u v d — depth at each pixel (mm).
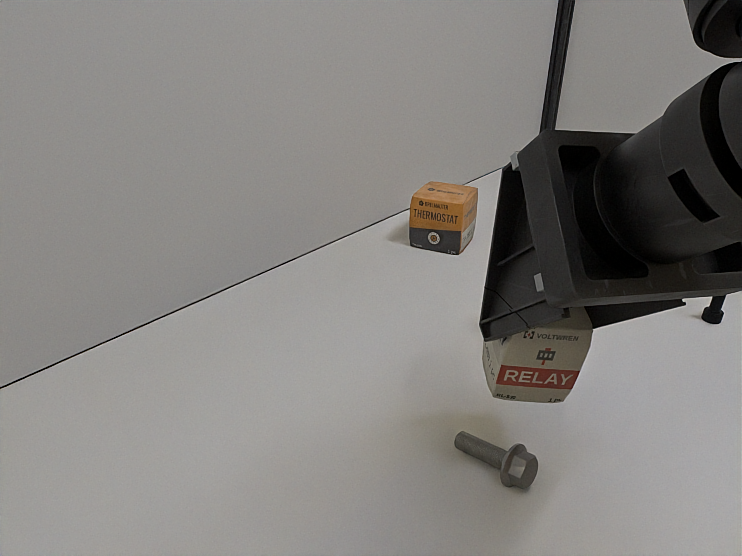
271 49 488
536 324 259
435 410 382
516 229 274
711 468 335
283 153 537
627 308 283
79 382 410
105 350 446
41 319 411
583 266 210
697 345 450
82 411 382
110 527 300
